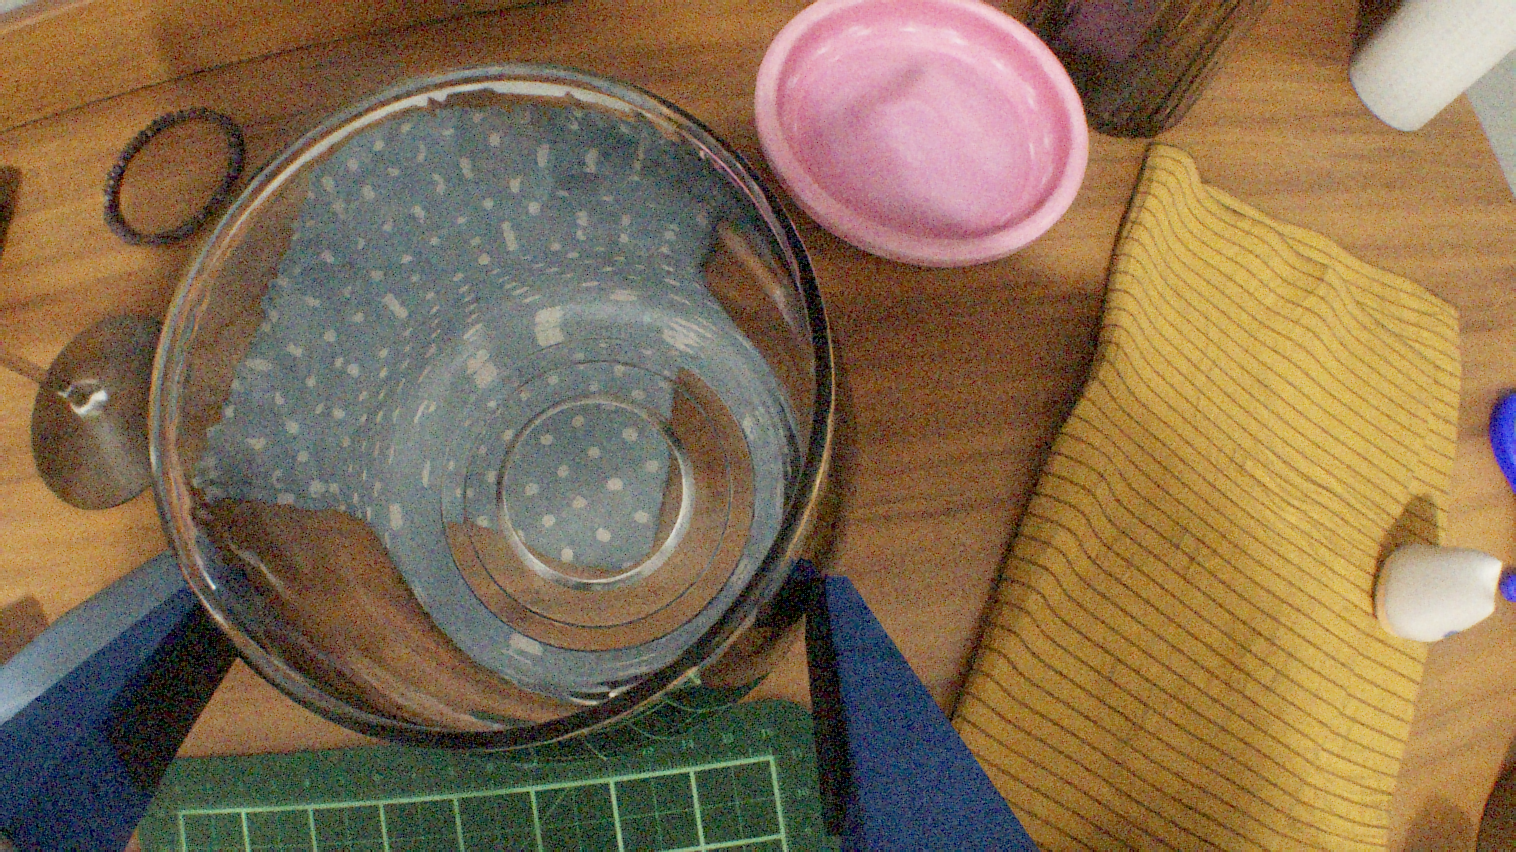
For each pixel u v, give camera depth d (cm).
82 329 28.6
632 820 25.2
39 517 26.8
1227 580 27.7
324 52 31.8
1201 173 31.9
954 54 31.5
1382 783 26.2
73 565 26.5
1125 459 28.2
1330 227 31.7
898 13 30.6
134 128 30.8
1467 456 29.5
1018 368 29.5
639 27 32.4
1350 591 27.7
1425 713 26.9
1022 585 26.4
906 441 28.7
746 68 32.1
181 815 24.4
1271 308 30.1
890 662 8.9
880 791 7.2
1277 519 28.3
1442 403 29.9
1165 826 25.6
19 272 29.1
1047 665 26.8
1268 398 29.4
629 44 32.2
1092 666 26.9
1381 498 28.7
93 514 26.9
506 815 25.1
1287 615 27.3
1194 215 31.0
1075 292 30.3
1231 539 28.1
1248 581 27.8
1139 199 30.1
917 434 28.7
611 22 32.4
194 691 9.3
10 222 29.7
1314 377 29.5
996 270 30.3
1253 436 29.1
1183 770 26.1
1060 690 26.7
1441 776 26.4
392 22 31.5
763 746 25.9
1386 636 27.5
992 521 28.1
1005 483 28.5
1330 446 29.1
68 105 30.5
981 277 30.3
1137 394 28.9
